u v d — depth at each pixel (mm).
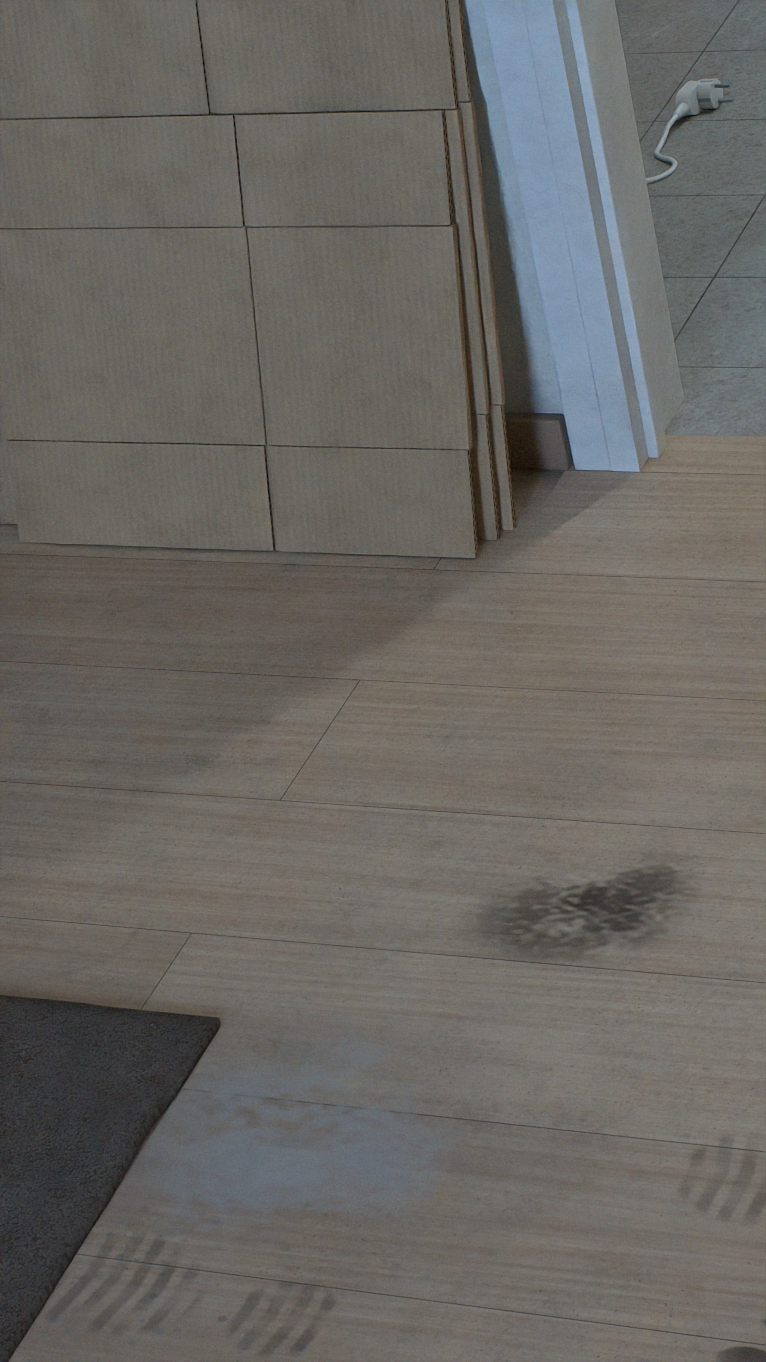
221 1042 2769
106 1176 2636
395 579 3333
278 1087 2705
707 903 2797
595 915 2813
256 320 3351
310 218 3295
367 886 2911
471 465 3311
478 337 3283
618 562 3277
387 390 3316
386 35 3211
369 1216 2555
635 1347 2385
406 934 2842
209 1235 2573
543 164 3250
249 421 3388
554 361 3376
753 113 4085
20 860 3048
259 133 3290
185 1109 2705
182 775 3113
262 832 3010
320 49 3243
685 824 2895
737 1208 2483
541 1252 2485
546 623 3210
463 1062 2686
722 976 2713
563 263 3306
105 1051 2772
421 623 3254
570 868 2875
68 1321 2523
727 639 3125
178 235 3359
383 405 3323
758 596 3176
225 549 3448
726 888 2809
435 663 3189
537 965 2772
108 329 3422
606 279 3305
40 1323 2528
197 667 3267
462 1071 2677
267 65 3272
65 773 3155
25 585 3467
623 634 3167
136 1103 2704
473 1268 2485
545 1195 2536
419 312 3277
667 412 3481
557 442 3429
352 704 3157
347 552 3387
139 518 3474
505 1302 2449
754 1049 2630
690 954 2745
